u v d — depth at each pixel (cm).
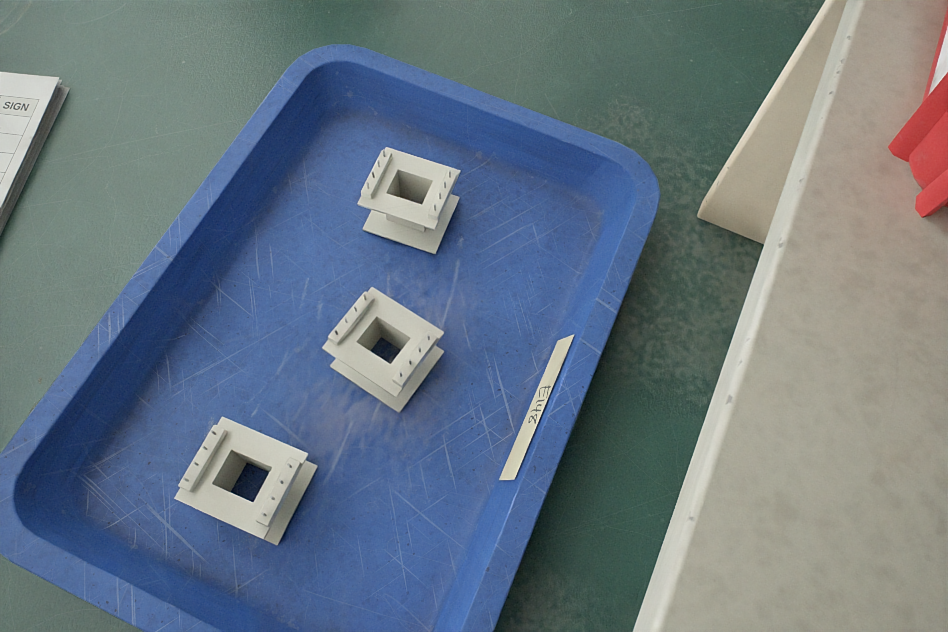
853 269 14.9
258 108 39.1
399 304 34.3
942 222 15.5
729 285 39.2
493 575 29.4
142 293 34.1
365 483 33.5
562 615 31.7
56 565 28.8
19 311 36.6
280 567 31.8
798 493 12.9
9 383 35.0
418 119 41.7
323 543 32.3
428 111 41.1
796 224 15.3
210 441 30.7
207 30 45.3
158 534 32.1
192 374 35.4
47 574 28.6
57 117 41.9
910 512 12.8
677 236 40.4
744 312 15.4
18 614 30.7
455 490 33.5
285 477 30.2
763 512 12.7
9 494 29.9
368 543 32.4
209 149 41.4
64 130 41.5
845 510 12.8
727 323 38.2
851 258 15.0
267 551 32.0
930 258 15.1
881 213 15.6
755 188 36.8
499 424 35.0
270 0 46.6
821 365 14.0
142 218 39.2
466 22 46.6
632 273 35.8
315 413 34.8
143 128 41.8
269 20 45.9
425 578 31.8
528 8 47.4
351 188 40.4
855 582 12.3
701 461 13.4
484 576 29.4
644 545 33.1
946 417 13.6
